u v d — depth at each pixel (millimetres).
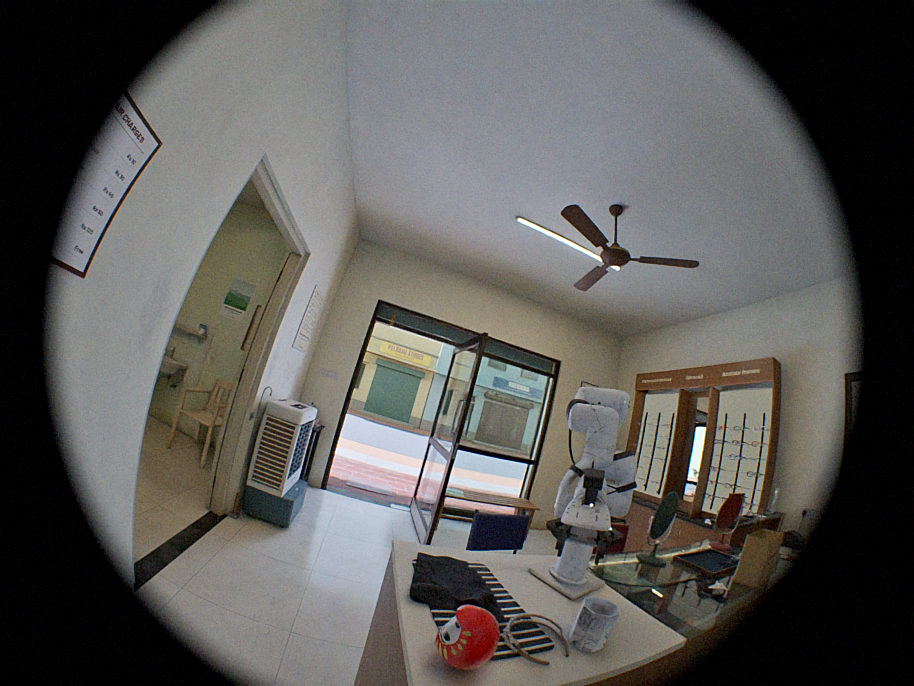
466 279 3749
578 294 3393
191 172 687
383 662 418
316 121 1339
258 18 539
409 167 2133
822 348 1350
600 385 3973
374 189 2504
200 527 1303
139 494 1191
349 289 3365
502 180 2033
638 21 703
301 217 1717
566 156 1640
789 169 906
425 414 13375
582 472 671
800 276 1523
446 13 931
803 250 1301
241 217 3163
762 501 1419
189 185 706
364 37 1103
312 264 2237
